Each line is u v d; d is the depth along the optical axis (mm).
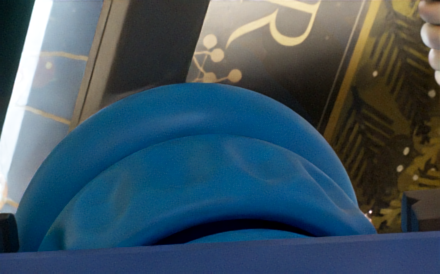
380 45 302
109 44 205
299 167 168
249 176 160
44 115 289
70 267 119
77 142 179
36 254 125
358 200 318
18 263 121
